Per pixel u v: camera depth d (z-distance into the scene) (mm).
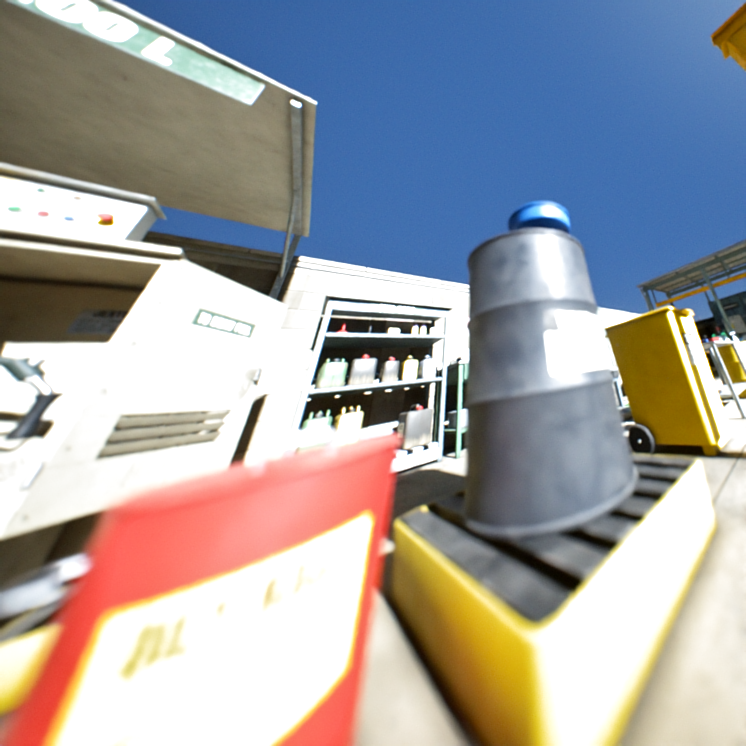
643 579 468
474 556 512
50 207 1029
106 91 1338
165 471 1083
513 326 761
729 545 655
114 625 247
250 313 1486
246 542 295
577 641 347
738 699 360
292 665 288
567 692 317
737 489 919
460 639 428
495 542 584
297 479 338
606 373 815
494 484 608
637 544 488
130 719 228
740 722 337
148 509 285
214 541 285
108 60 1225
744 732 328
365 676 484
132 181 1857
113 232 1108
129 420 984
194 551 278
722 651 422
